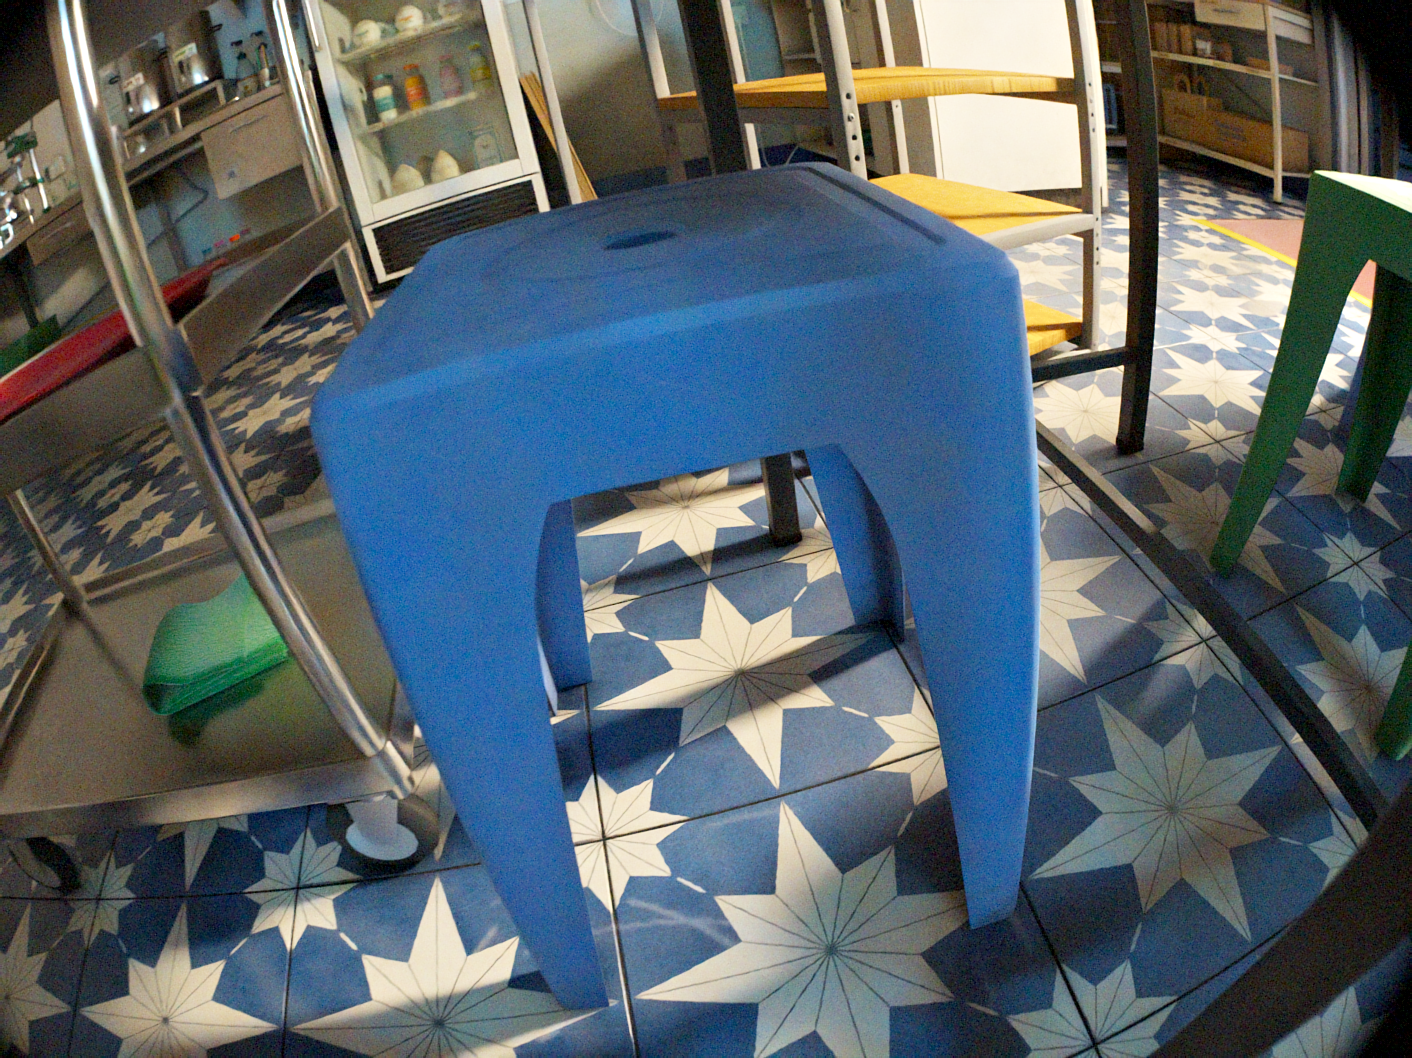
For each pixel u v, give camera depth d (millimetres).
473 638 306
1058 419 991
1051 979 425
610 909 551
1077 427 966
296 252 500
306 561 756
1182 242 1604
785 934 508
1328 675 541
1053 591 731
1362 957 99
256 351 2250
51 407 306
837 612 774
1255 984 143
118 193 264
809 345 256
